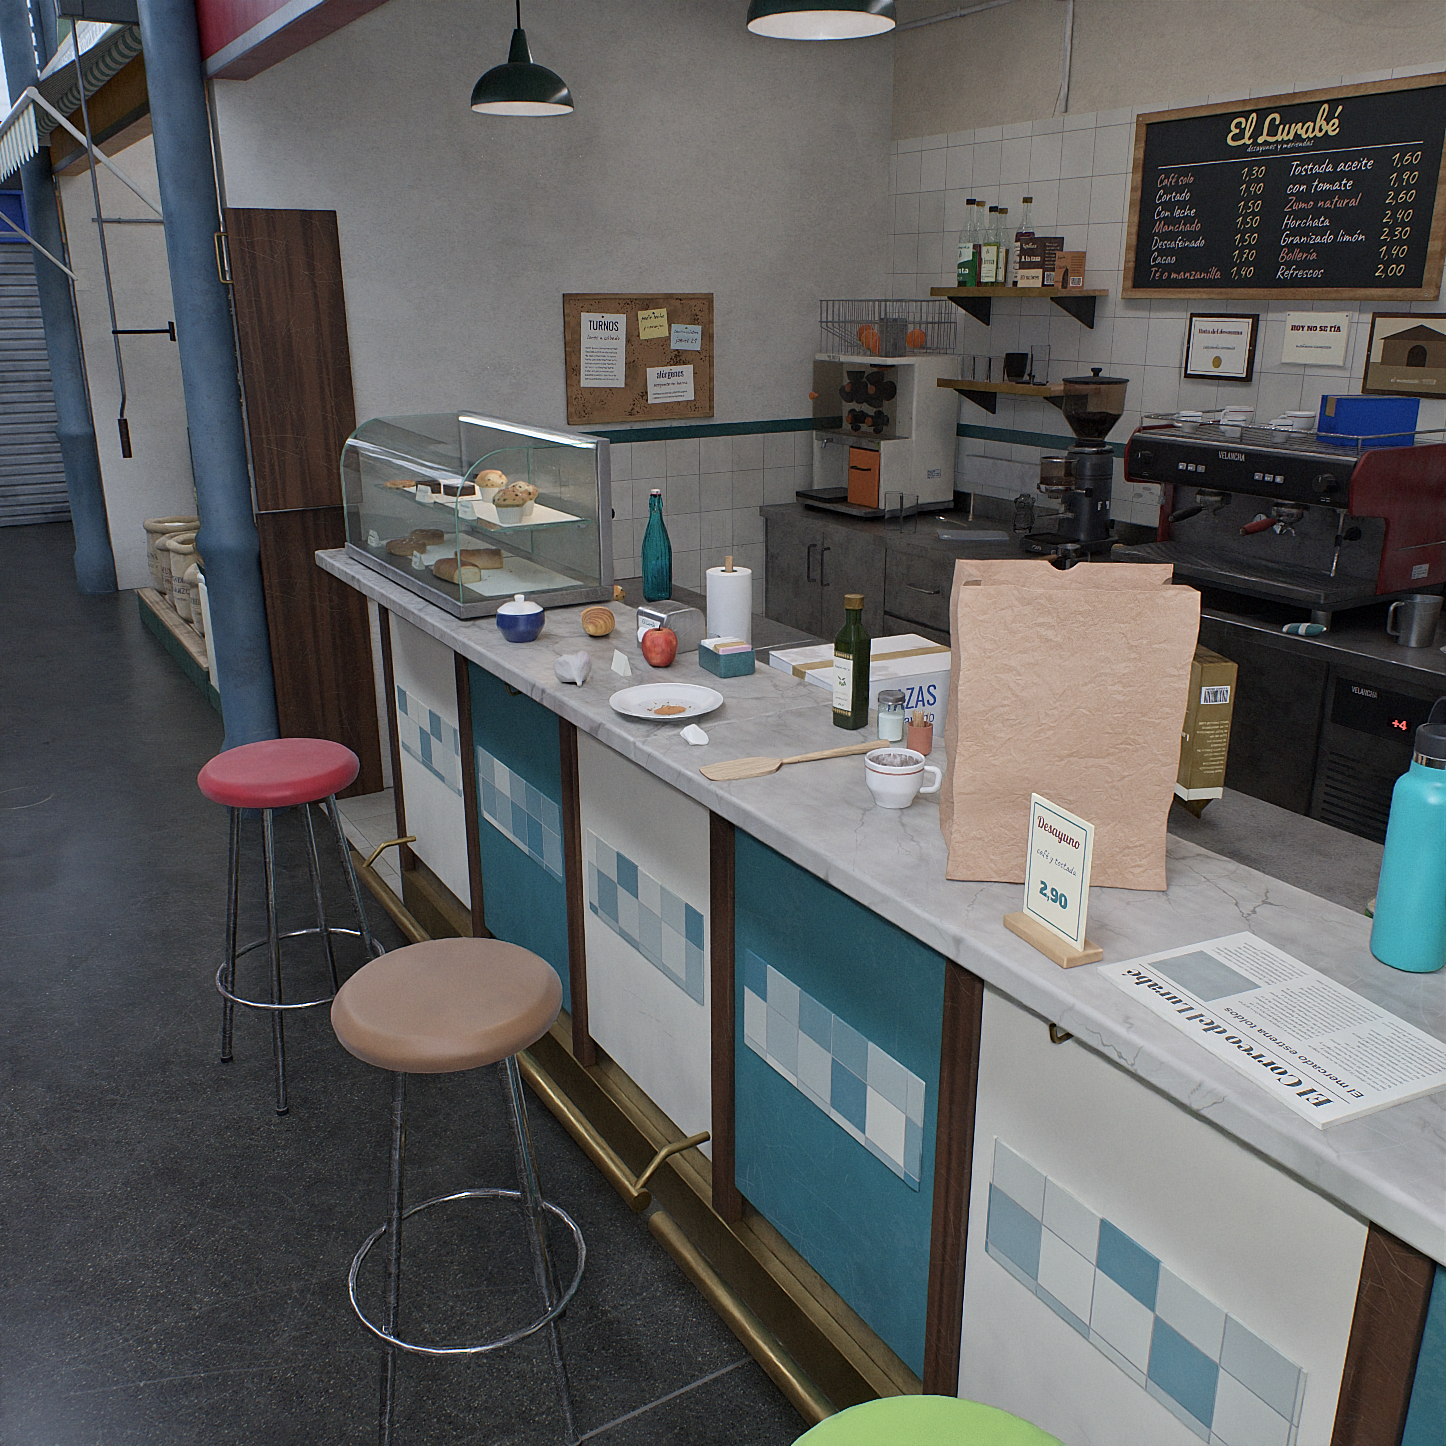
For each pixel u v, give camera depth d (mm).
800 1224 2207
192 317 4105
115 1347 2299
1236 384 4094
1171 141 4126
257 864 4226
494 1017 1881
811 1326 2198
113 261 7603
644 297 4878
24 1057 3168
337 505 4508
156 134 3962
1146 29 4173
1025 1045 1639
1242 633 3494
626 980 2661
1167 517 4006
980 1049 1717
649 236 4845
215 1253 2523
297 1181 2725
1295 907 1498
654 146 4764
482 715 3133
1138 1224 1520
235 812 2947
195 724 5585
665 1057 2560
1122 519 4569
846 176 5210
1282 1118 1118
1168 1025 1259
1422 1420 1239
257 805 2771
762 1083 2240
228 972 3071
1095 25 4338
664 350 4983
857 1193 2036
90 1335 2326
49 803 4731
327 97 4160
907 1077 1863
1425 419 3605
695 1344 2303
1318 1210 1301
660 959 2498
